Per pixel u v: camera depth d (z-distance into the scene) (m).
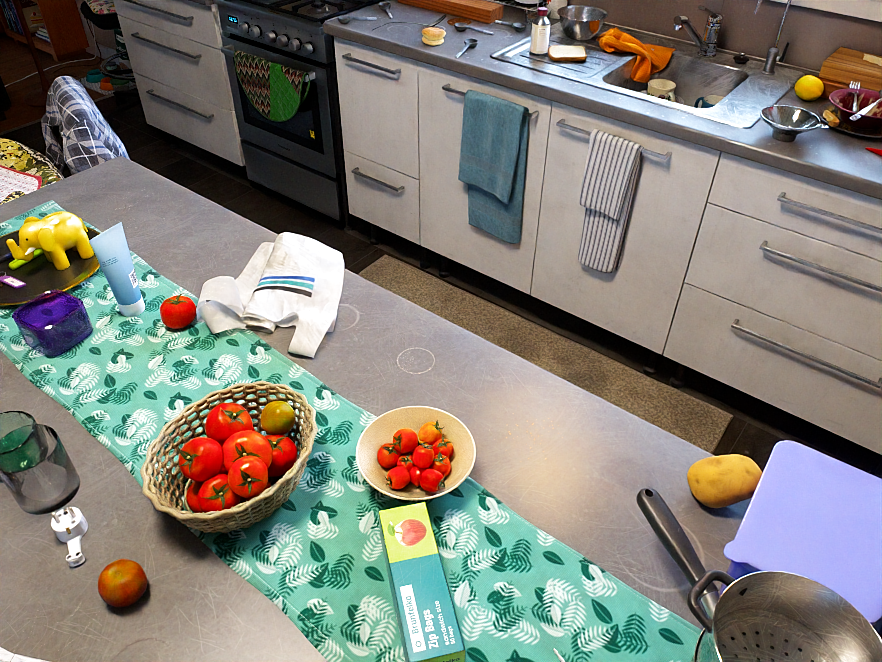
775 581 0.711
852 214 1.681
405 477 0.935
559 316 2.682
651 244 2.078
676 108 1.883
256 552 0.892
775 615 0.747
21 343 1.188
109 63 4.554
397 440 0.958
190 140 3.416
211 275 1.341
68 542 0.893
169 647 0.799
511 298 2.763
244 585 0.859
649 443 1.035
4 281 1.298
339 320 1.243
